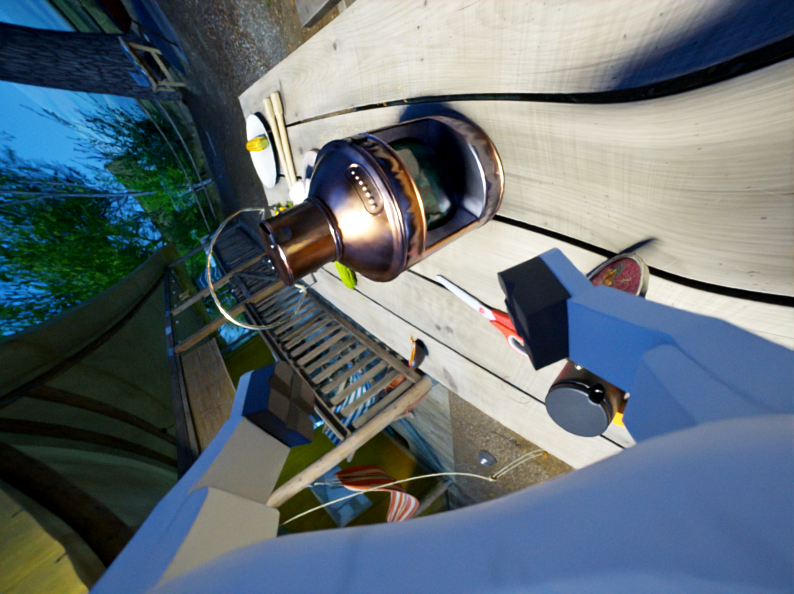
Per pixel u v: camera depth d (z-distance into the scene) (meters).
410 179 0.242
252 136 0.815
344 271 0.708
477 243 0.400
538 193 0.295
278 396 0.066
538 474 2.074
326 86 0.444
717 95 0.163
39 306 7.391
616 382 0.051
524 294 0.056
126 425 3.624
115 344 3.792
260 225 0.247
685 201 0.192
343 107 0.444
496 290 0.418
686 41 0.163
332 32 0.365
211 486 0.051
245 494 0.057
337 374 5.648
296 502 4.073
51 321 3.271
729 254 0.190
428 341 0.638
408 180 0.241
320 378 2.571
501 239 0.366
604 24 0.179
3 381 2.980
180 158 7.090
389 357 2.625
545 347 0.058
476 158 0.285
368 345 2.771
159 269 5.259
